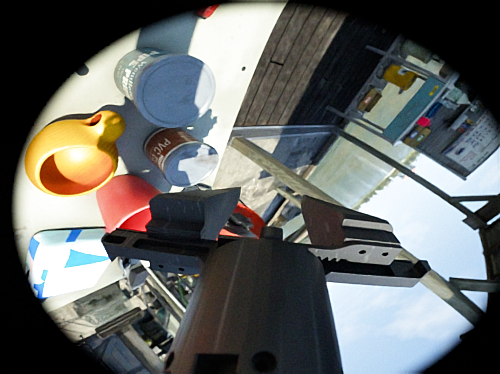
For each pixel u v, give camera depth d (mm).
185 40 211
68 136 164
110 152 199
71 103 185
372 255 106
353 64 1985
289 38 1243
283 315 59
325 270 106
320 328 61
